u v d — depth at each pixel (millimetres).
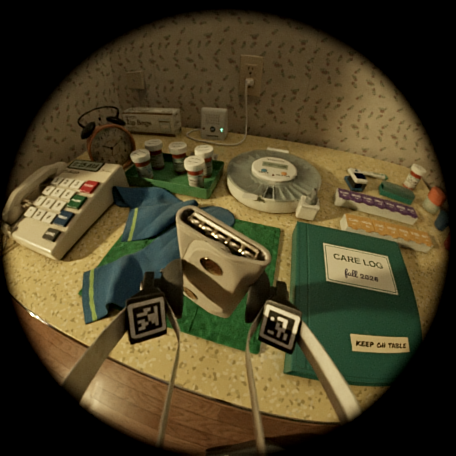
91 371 61
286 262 323
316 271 274
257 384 209
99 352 67
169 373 214
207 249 102
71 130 564
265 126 664
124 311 88
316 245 306
